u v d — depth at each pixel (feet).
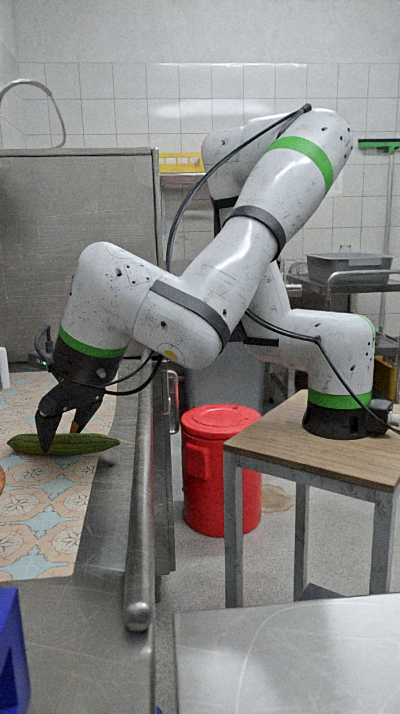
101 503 2.297
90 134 10.362
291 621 1.458
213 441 6.484
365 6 10.269
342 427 3.482
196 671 1.302
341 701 1.210
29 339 4.708
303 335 3.386
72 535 2.058
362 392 3.461
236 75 10.352
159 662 4.906
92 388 2.445
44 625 1.597
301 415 3.957
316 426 3.566
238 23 10.129
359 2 10.241
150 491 2.241
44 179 4.391
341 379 3.217
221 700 1.221
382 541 2.987
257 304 3.610
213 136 3.190
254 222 2.421
